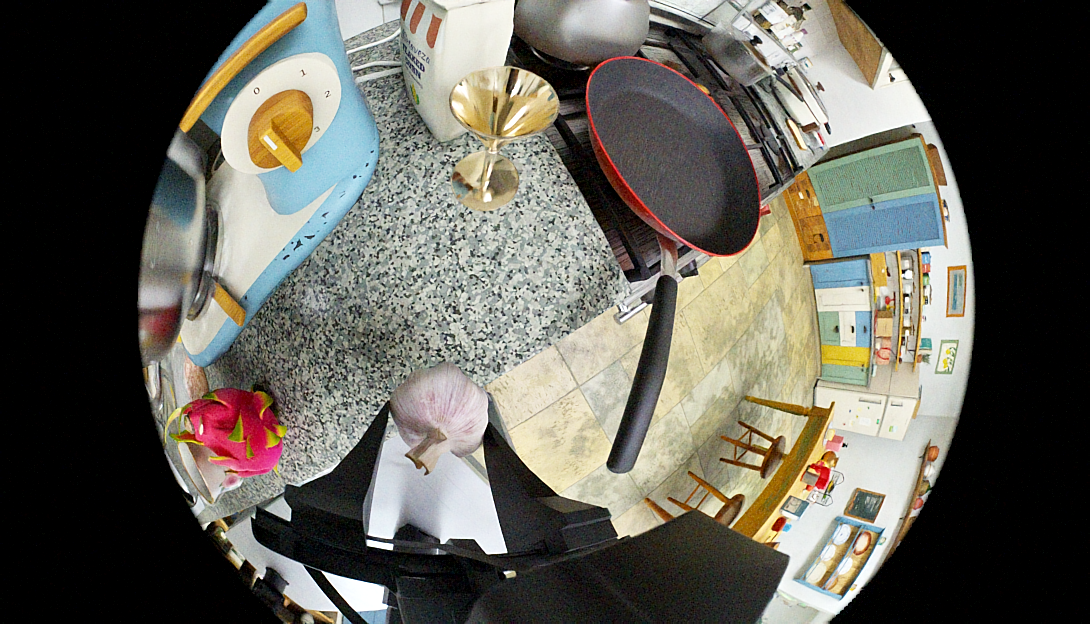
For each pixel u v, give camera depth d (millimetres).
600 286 250
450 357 208
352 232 181
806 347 2103
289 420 150
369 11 122
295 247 136
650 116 272
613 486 1270
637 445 179
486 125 149
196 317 73
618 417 1277
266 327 146
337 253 176
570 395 1199
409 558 56
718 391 1526
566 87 287
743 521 796
